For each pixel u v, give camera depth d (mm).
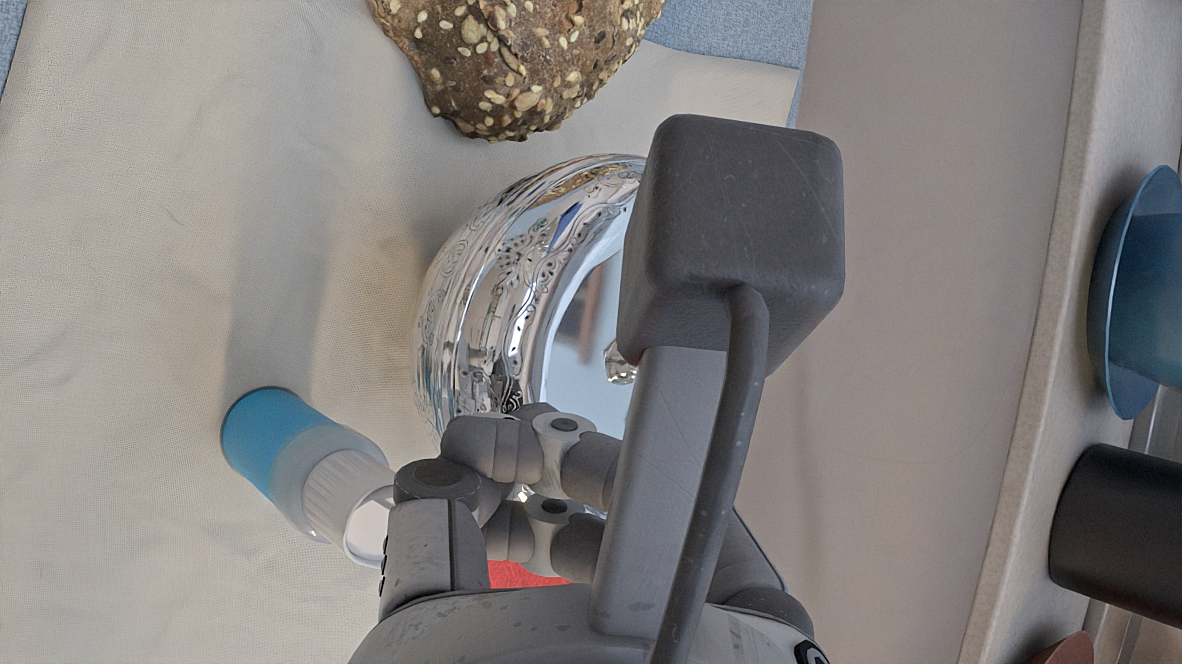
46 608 238
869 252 463
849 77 479
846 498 463
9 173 216
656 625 100
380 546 212
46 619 238
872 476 452
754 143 80
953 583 412
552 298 233
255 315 266
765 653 107
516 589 126
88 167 228
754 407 70
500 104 280
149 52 233
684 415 92
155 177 240
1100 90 356
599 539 185
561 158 326
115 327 240
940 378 427
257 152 258
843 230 79
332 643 300
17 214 219
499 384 230
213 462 265
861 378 462
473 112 282
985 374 410
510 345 229
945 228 430
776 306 78
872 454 453
